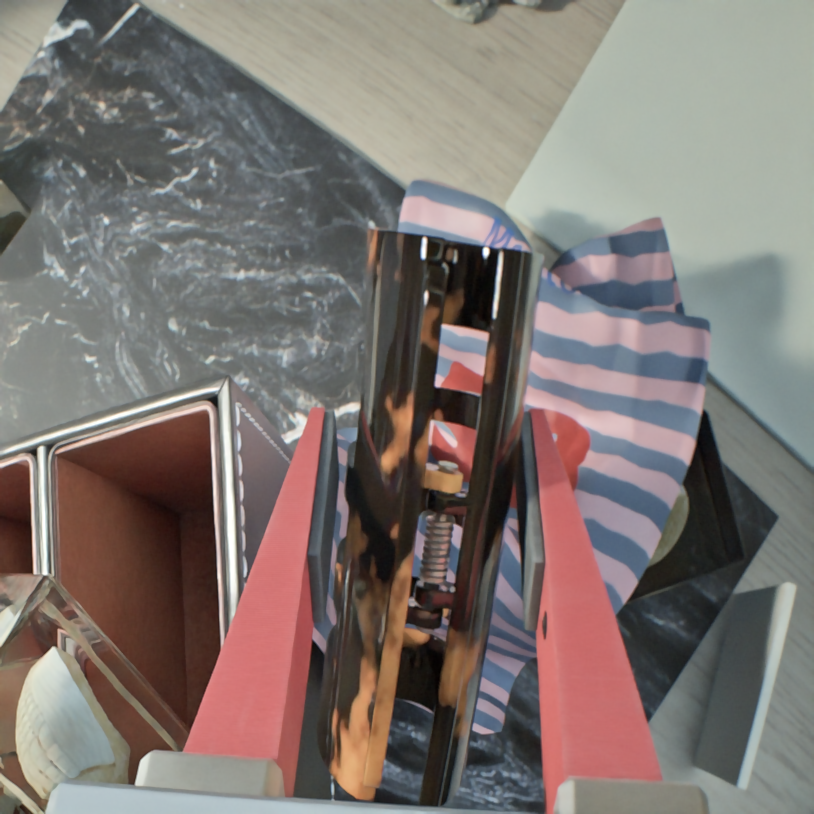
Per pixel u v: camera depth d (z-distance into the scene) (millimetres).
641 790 99
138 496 279
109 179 331
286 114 308
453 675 145
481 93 288
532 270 128
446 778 156
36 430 344
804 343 252
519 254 121
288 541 139
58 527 222
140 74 326
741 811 267
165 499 291
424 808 86
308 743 260
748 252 257
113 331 332
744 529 262
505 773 291
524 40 282
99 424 207
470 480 135
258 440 208
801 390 253
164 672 297
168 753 118
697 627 269
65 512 226
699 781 272
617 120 269
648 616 274
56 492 222
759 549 261
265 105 311
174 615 310
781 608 220
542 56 280
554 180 278
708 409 267
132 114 328
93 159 333
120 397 332
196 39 321
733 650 256
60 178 338
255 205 313
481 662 154
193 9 321
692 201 263
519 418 138
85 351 336
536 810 287
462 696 151
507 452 137
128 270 330
